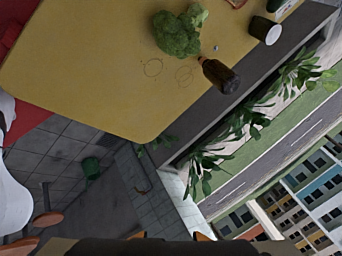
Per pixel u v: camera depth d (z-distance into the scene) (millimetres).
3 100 444
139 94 644
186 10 492
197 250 58
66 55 433
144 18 458
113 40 465
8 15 801
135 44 502
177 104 779
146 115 739
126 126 731
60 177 1928
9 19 805
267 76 1444
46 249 83
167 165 1832
